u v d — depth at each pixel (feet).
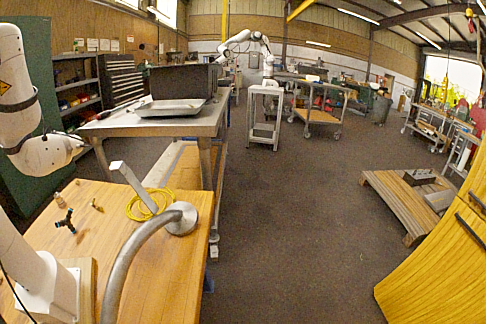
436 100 9.567
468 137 3.475
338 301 2.058
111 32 7.282
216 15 21.113
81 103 5.504
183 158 4.595
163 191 1.687
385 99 11.079
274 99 10.861
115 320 0.459
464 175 3.816
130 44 9.533
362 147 7.989
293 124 10.598
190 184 3.625
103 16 6.082
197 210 1.506
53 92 3.559
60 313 0.335
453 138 7.551
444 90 2.931
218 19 21.442
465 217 0.794
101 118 2.003
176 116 2.062
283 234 3.557
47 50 2.774
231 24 21.888
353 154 7.200
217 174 3.997
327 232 3.532
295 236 3.494
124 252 0.734
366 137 9.448
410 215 3.095
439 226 1.142
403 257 2.502
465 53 9.700
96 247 0.978
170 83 2.600
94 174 5.027
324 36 22.359
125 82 8.062
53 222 1.029
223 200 4.511
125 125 1.774
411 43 21.041
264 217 4.018
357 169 6.028
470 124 5.717
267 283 2.543
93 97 6.225
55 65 4.167
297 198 4.633
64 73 4.825
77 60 5.332
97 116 1.939
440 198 3.134
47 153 0.633
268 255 3.086
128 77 8.263
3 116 0.327
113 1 6.825
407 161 6.737
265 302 2.215
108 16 6.478
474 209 0.691
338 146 7.923
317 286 2.401
